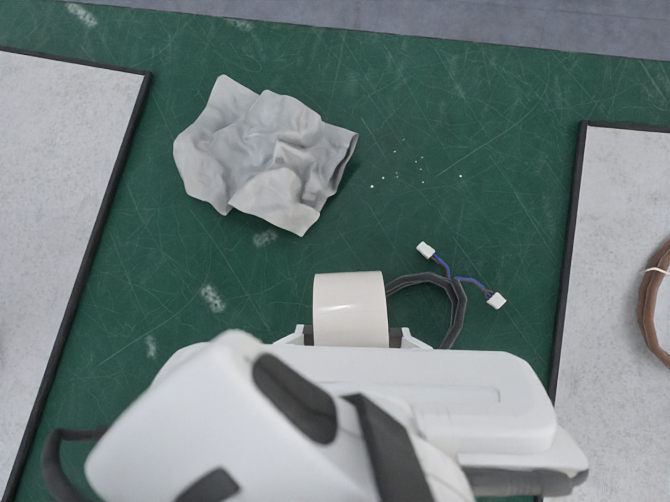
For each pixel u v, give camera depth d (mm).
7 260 491
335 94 487
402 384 197
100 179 492
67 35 534
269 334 459
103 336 478
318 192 459
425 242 455
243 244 475
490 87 470
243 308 466
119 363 472
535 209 448
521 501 414
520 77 468
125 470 108
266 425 97
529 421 171
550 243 442
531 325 433
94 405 469
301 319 458
